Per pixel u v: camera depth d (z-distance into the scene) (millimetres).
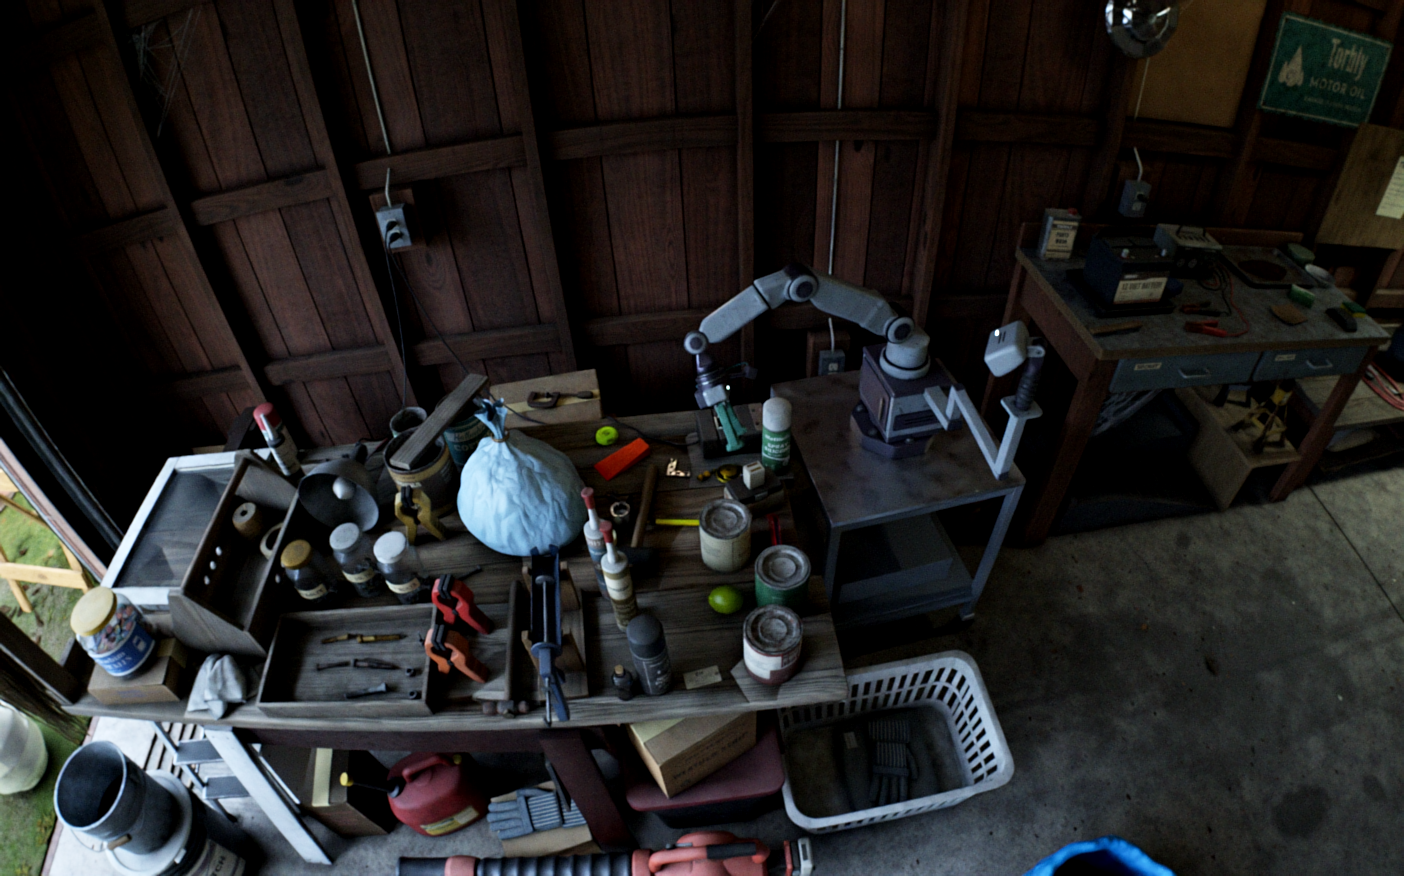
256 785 1399
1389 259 2363
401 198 1900
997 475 1333
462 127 1868
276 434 1568
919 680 1897
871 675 1840
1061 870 1533
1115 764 1807
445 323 2317
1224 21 1756
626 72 1826
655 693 1308
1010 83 1927
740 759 1554
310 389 2424
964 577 2090
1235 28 1770
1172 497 2455
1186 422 2607
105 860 1521
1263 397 2951
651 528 1629
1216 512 2491
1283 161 2078
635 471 1765
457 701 1305
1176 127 2004
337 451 1850
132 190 1768
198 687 1272
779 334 2511
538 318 2355
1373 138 1941
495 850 1709
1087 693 1990
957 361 2677
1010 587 2309
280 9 1523
